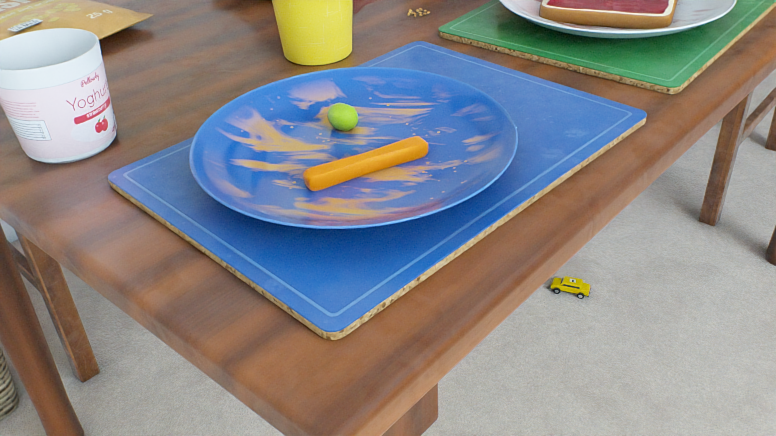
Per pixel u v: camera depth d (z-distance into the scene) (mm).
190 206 432
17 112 466
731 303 1452
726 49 595
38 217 440
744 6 657
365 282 368
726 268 1539
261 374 329
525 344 1382
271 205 410
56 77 455
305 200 419
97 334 1456
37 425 1277
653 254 1587
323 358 335
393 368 328
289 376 327
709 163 1878
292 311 356
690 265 1552
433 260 381
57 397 1154
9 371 1285
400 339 343
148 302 374
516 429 1224
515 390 1292
